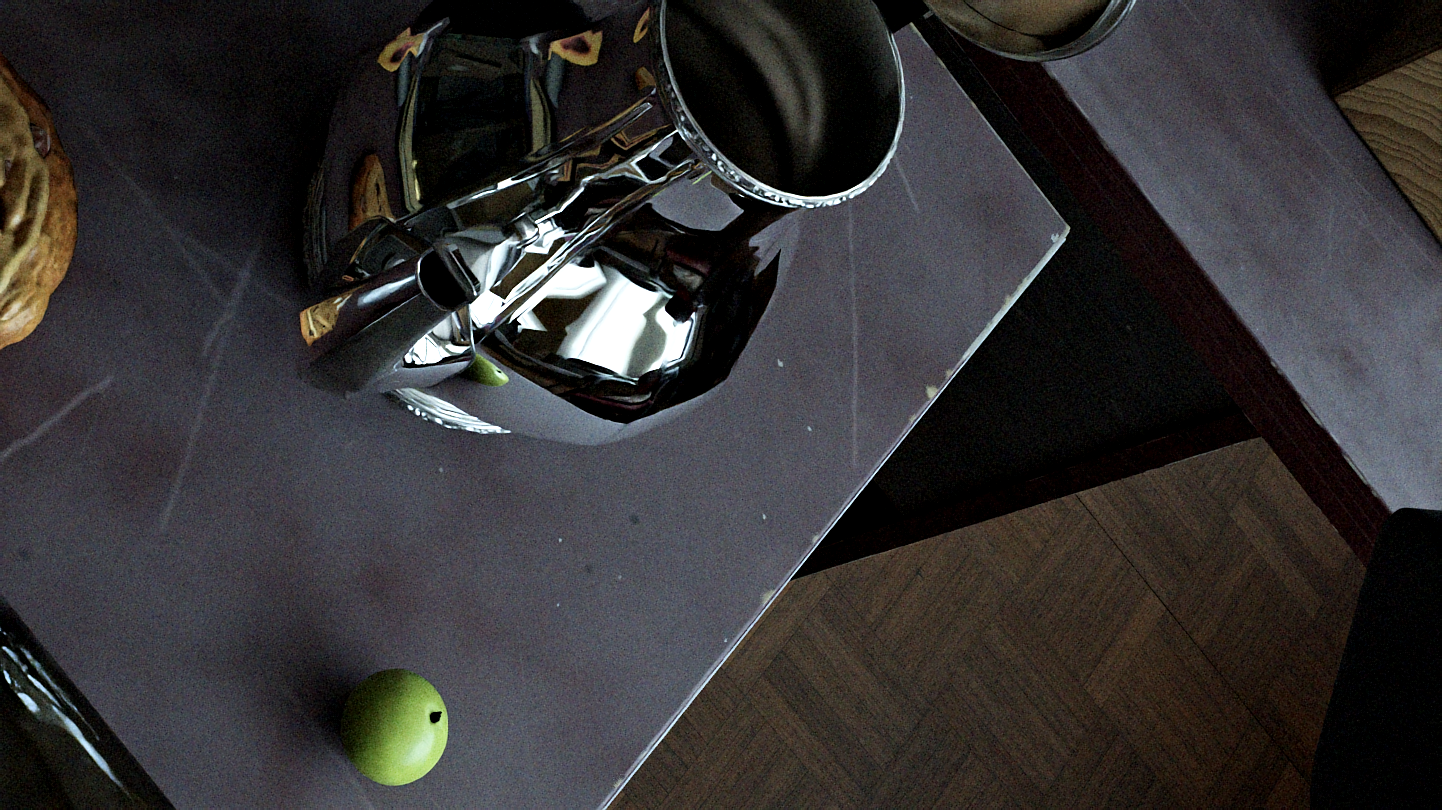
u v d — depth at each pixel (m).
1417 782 0.106
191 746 0.607
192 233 0.645
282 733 0.622
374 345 0.543
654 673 0.695
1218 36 0.897
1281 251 0.886
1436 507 0.898
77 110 0.635
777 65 0.614
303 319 0.557
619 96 0.553
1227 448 1.995
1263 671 1.948
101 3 0.648
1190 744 1.877
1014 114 0.861
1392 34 0.932
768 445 0.743
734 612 0.718
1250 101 0.898
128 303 0.629
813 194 0.589
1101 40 0.540
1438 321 0.930
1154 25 0.877
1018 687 1.786
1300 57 0.923
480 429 0.677
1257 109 0.900
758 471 0.738
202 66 0.661
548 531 0.686
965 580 1.784
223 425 0.635
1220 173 0.877
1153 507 1.924
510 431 0.630
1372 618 0.113
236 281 0.649
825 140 0.600
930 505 1.348
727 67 0.668
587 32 0.572
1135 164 0.851
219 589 0.622
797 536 0.740
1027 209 0.841
